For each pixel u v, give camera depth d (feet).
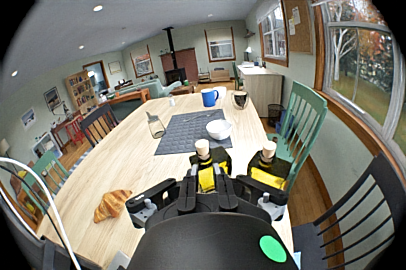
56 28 1.773
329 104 2.402
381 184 0.304
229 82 14.752
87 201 0.999
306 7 1.764
